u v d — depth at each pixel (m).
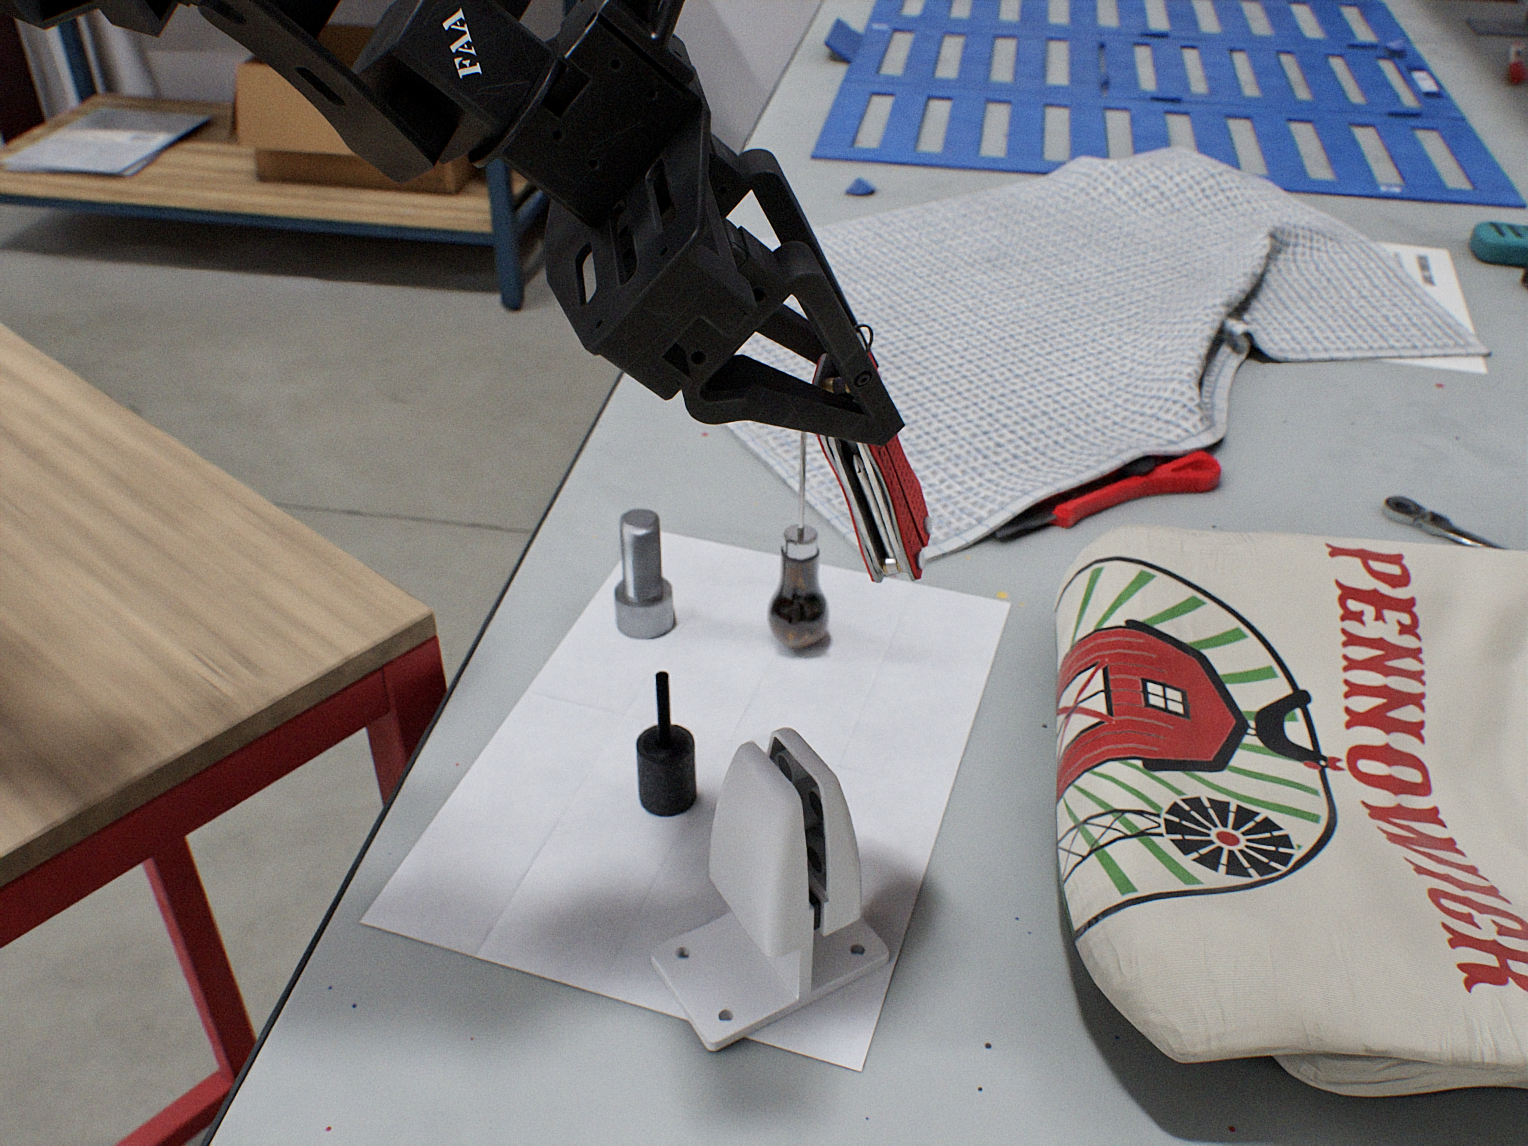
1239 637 0.621
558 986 0.536
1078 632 0.627
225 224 3.410
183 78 3.583
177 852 1.179
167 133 3.299
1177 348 0.929
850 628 0.715
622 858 0.588
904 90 1.420
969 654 0.699
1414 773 0.580
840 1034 0.519
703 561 0.761
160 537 0.711
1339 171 1.245
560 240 0.396
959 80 1.449
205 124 3.403
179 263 3.223
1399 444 0.870
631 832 0.600
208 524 0.721
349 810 1.835
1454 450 0.865
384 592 0.675
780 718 0.659
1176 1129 0.490
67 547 0.703
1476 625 0.638
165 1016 1.576
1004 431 0.873
